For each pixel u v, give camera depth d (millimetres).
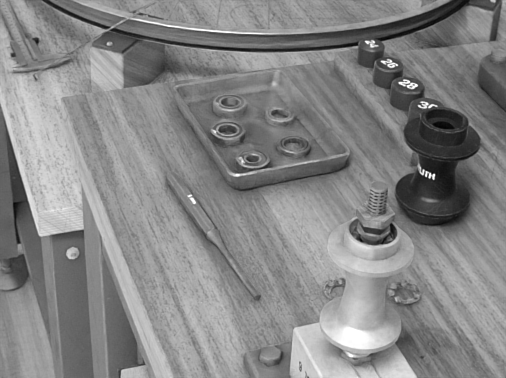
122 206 795
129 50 1190
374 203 547
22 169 1123
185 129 886
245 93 931
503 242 787
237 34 1184
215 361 670
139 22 1198
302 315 710
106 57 1190
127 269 739
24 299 2047
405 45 1380
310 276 743
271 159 850
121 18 1209
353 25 1206
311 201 815
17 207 2018
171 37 1196
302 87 953
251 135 877
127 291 751
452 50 1029
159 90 935
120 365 1000
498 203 827
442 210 783
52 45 1328
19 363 1905
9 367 1894
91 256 966
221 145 861
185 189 800
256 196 816
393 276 748
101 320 972
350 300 578
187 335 688
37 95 1228
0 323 1987
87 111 900
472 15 1342
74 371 1195
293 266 751
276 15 1428
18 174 2065
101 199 801
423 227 796
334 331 586
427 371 673
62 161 1122
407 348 689
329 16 1435
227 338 688
